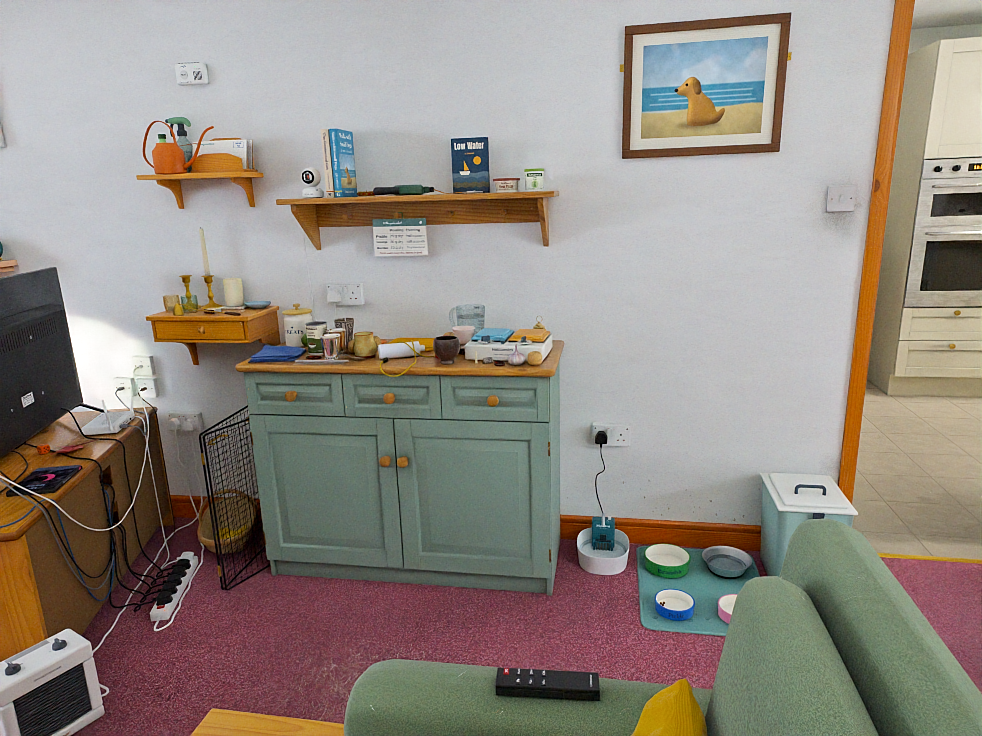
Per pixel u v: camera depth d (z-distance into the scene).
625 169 2.412
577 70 2.355
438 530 2.419
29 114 2.752
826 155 2.291
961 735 0.600
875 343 4.765
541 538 2.354
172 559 2.765
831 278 2.389
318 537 2.515
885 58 2.191
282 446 2.439
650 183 2.409
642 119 2.350
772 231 2.382
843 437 2.520
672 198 2.410
